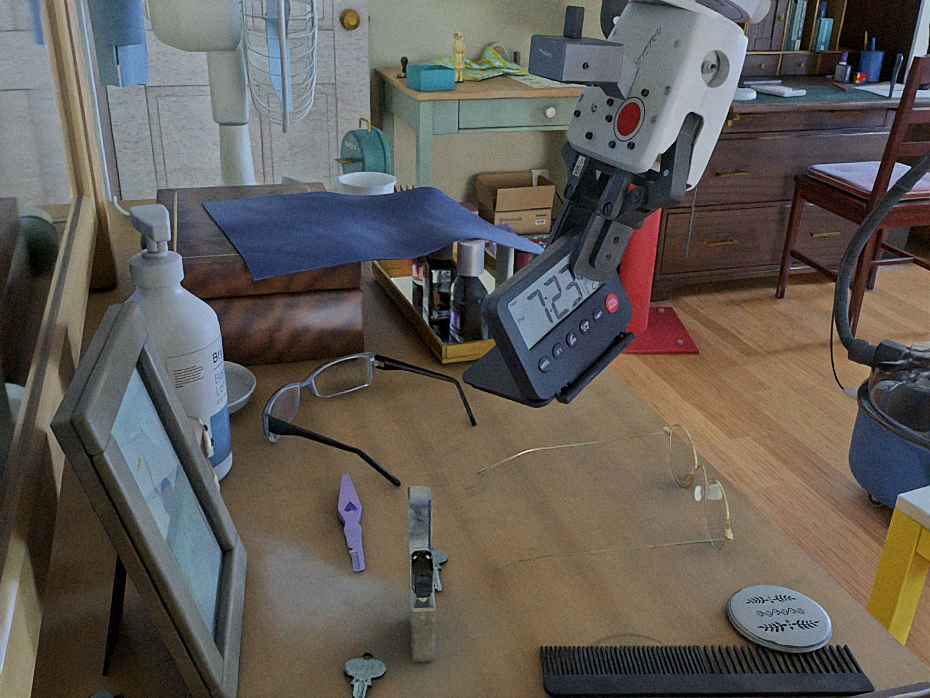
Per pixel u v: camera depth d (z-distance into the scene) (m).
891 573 0.927
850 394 2.146
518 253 0.864
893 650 0.505
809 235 3.331
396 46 3.083
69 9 0.852
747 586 0.552
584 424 0.730
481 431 0.716
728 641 0.508
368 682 0.469
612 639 0.507
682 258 3.198
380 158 1.286
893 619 0.936
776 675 0.480
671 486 0.651
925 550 0.885
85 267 0.760
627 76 0.548
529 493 0.638
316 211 0.904
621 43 0.531
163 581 0.405
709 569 0.566
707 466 0.677
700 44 0.523
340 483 0.643
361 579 0.548
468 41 3.152
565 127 2.798
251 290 0.781
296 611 0.521
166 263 0.573
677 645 0.504
